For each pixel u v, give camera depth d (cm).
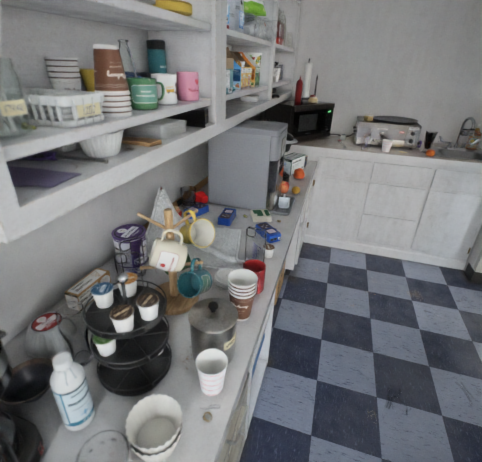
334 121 311.9
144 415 69.3
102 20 97.8
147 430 68.5
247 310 99.4
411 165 252.3
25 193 60.3
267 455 139.7
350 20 273.9
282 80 291.6
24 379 78.3
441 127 287.2
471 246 264.7
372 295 239.7
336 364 183.3
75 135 66.4
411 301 234.9
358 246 293.3
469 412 160.0
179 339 94.2
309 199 272.7
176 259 88.7
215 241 145.3
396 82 283.0
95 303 76.6
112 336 67.7
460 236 262.2
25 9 80.1
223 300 88.5
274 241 147.3
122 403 76.2
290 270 265.5
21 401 72.4
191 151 187.4
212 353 80.7
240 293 94.6
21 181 65.1
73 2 67.1
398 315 221.2
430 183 253.7
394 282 255.0
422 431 151.0
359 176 266.1
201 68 128.4
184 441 69.0
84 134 68.7
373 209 274.3
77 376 65.5
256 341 96.4
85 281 107.7
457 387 172.4
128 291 77.7
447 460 140.1
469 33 254.3
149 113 90.8
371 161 260.0
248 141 161.6
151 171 149.5
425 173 250.0
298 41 292.2
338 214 285.6
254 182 170.2
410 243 279.0
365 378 175.7
